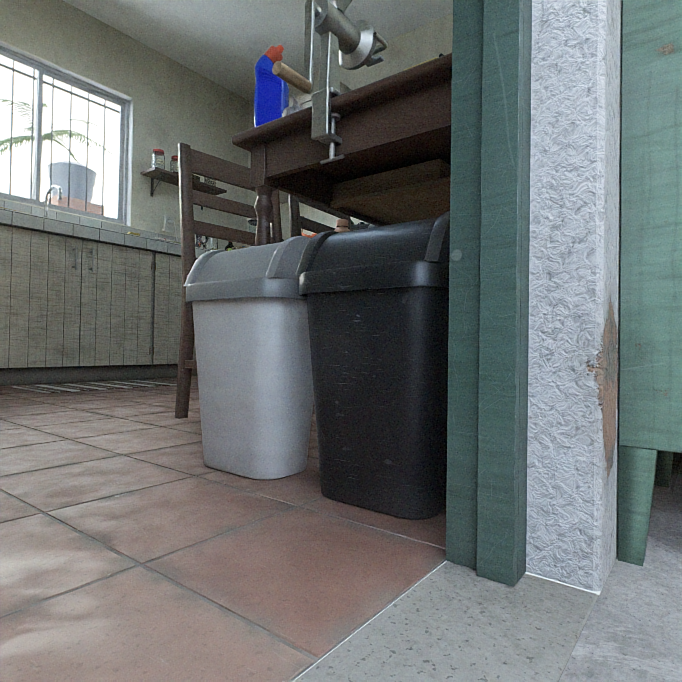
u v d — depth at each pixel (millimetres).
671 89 531
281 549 568
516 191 493
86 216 3363
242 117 4463
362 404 704
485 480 506
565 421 499
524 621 426
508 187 498
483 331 511
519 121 495
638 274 546
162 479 848
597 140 487
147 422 1446
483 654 379
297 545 580
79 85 3393
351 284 695
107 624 411
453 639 398
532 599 463
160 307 3175
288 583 487
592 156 489
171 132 3880
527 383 519
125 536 598
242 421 865
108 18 3405
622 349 554
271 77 1197
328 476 749
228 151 4336
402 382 661
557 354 505
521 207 502
